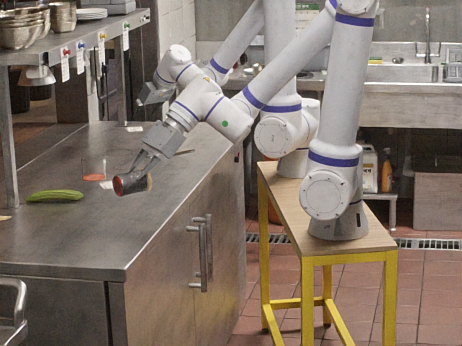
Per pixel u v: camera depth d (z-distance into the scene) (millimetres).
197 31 6206
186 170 3600
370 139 6035
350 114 2990
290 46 3142
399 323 4437
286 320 4516
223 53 3971
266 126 3769
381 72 5936
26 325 2529
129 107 5529
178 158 3766
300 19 6050
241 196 4331
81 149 3948
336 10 2942
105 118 8720
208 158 3752
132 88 5493
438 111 5336
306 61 3147
